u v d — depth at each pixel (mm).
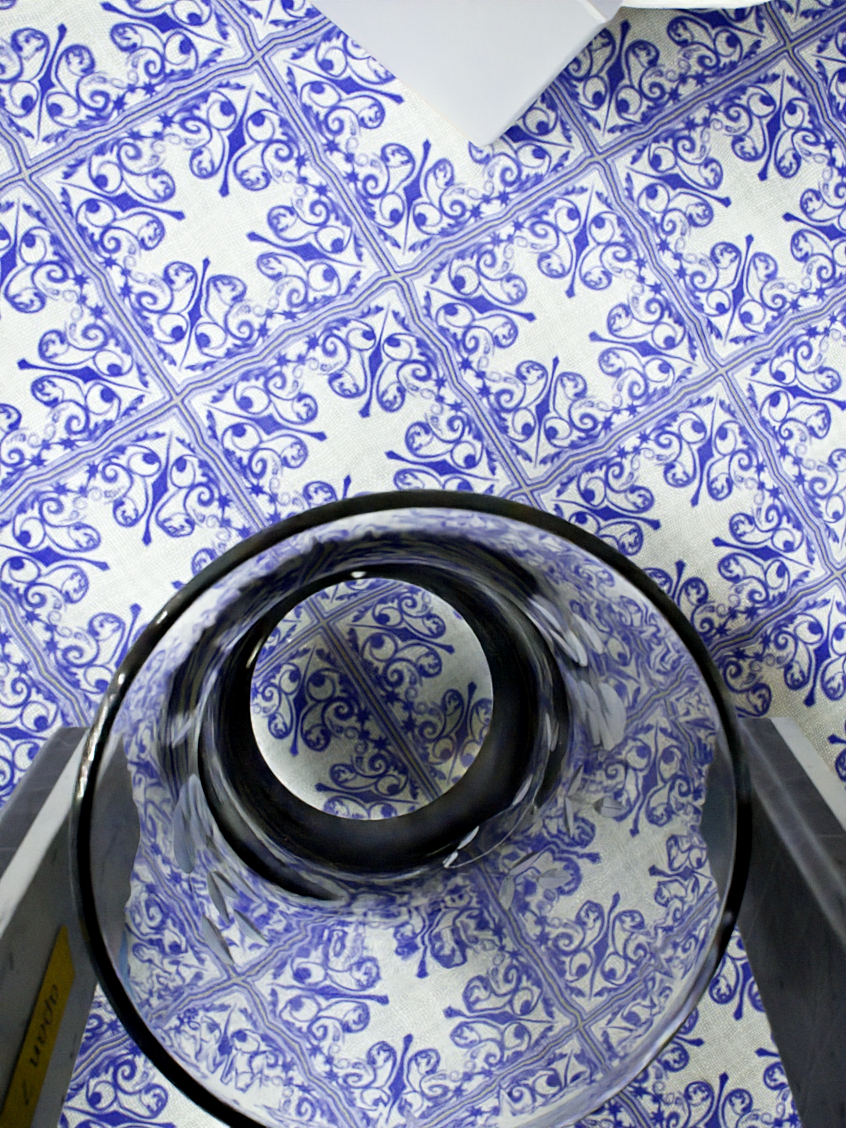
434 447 202
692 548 211
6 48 188
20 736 192
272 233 196
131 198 192
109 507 193
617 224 206
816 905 90
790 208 212
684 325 209
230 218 194
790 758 108
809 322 214
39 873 92
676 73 207
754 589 213
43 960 92
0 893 88
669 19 207
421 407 202
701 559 212
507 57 150
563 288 205
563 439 206
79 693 194
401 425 201
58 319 190
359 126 198
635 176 207
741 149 210
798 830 97
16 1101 85
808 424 214
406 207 200
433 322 201
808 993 92
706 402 211
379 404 200
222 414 196
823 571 216
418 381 201
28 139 189
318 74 196
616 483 208
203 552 196
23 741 192
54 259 190
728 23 209
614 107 205
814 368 214
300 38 196
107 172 191
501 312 203
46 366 190
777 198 212
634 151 206
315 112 196
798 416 214
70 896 100
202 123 194
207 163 194
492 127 183
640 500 209
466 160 201
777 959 100
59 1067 96
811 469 215
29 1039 88
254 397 197
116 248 192
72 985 100
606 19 118
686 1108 215
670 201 208
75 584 193
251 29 194
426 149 200
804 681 216
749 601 213
